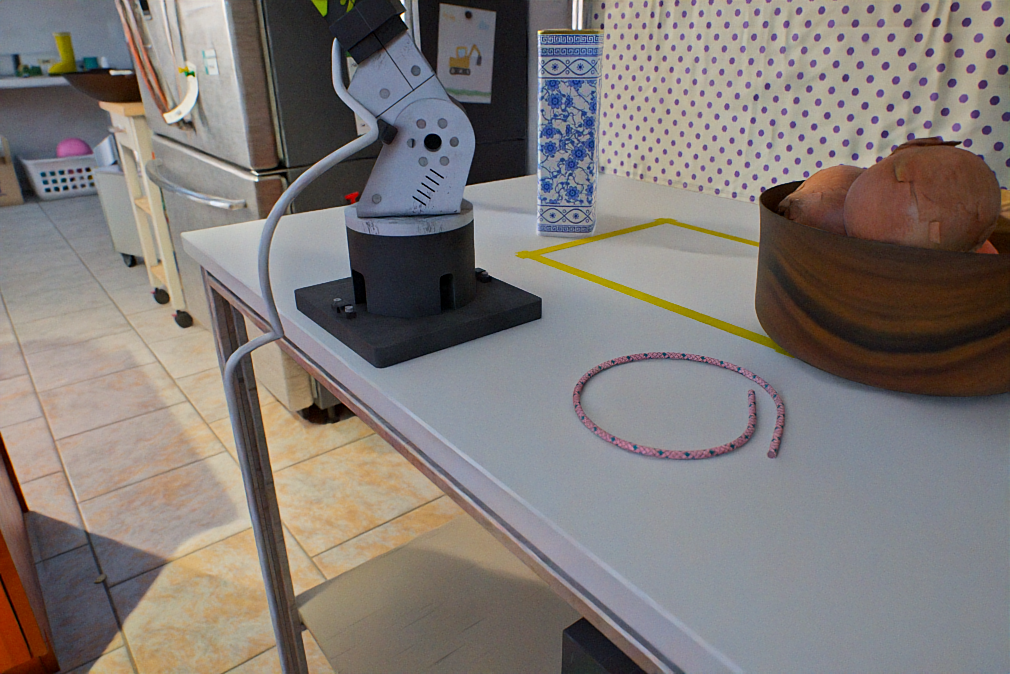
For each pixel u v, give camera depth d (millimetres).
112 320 2574
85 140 4866
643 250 686
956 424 382
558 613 972
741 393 417
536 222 788
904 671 237
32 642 1042
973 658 241
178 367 2208
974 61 641
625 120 993
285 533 1474
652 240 718
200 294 2177
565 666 666
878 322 390
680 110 913
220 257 678
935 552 290
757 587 273
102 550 1431
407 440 448
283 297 575
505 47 1803
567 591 332
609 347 479
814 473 342
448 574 1044
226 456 1743
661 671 289
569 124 685
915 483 334
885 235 369
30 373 2182
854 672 237
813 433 375
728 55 837
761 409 399
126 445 1794
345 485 1628
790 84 785
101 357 2281
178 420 1907
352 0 418
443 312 500
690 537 300
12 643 1023
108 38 4763
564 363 457
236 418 475
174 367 2208
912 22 672
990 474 340
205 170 1771
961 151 361
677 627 257
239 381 825
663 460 353
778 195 508
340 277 620
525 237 732
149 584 1342
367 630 948
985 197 351
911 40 677
